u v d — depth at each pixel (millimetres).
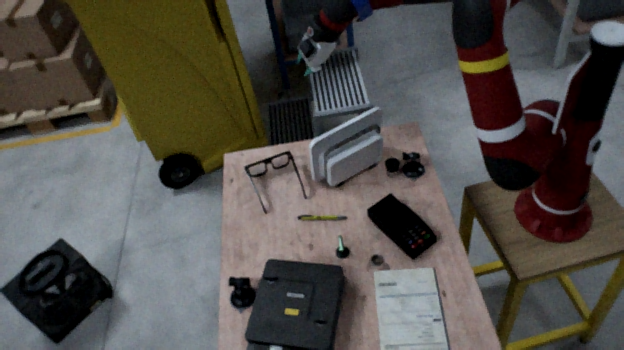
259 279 1284
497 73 1051
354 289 1231
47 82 2900
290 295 1168
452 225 1318
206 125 2522
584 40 3041
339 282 1183
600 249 1404
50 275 2009
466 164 2511
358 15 1356
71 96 2988
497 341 1104
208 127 2535
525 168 1173
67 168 2871
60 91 2954
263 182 1507
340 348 1138
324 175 1440
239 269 1312
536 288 2031
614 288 1568
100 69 3202
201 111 2457
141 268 2345
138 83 2210
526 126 1154
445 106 2813
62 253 2041
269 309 1160
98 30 1994
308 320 1126
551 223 1436
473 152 2558
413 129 1575
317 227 1369
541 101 1287
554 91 2778
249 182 1514
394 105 2874
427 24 3366
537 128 1212
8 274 2420
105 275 2345
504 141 1135
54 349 2124
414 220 1299
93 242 2486
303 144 1594
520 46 3080
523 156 1158
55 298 2071
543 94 2774
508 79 1066
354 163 1422
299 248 1331
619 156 2420
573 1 2597
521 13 3309
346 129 1370
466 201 1624
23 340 2171
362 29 3430
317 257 1305
